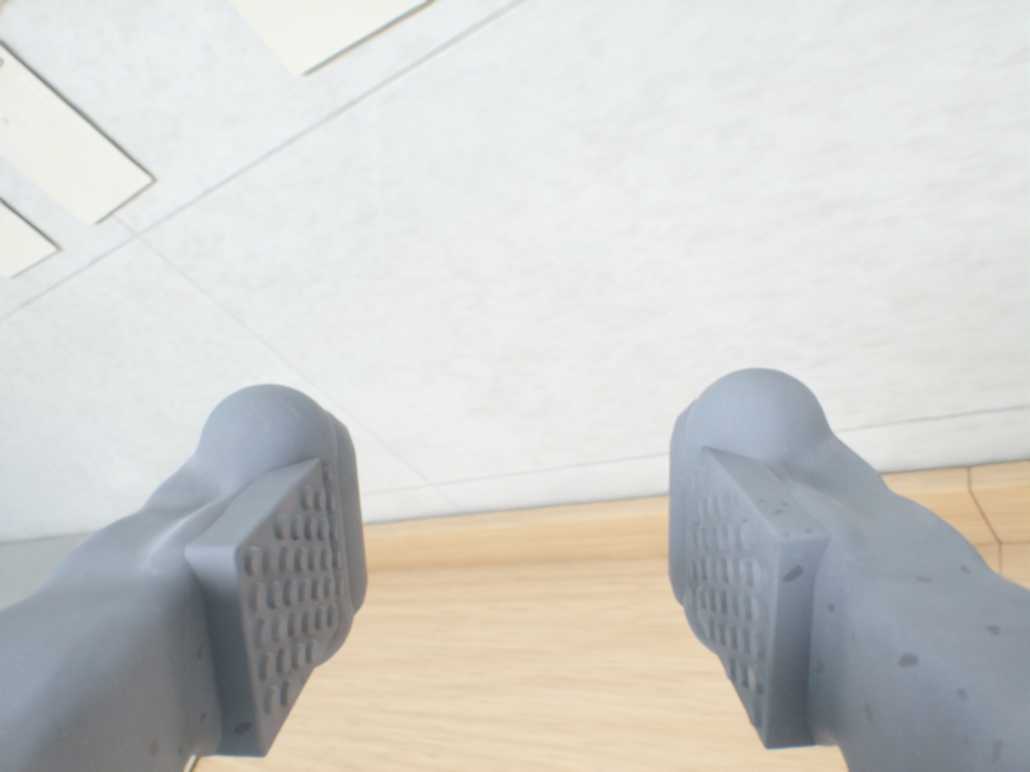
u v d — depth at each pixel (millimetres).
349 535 117
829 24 305
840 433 488
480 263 467
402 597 805
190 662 85
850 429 483
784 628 85
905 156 337
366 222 469
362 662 781
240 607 86
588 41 340
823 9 302
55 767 64
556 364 520
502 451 627
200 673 86
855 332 422
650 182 387
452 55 365
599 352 497
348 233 482
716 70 333
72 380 766
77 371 747
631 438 560
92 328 672
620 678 596
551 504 670
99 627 73
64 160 502
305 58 385
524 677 651
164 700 79
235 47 399
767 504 89
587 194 404
